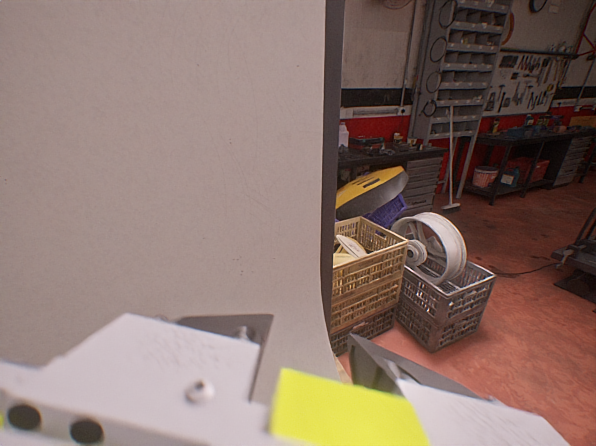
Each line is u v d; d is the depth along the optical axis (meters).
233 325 0.099
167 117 0.285
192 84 0.283
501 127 4.023
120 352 0.064
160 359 0.064
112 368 0.059
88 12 0.233
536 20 3.479
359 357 0.115
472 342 1.554
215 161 0.323
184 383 0.059
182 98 0.284
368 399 0.052
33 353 0.323
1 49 0.221
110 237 0.308
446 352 1.495
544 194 3.889
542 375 1.366
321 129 0.364
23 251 0.279
